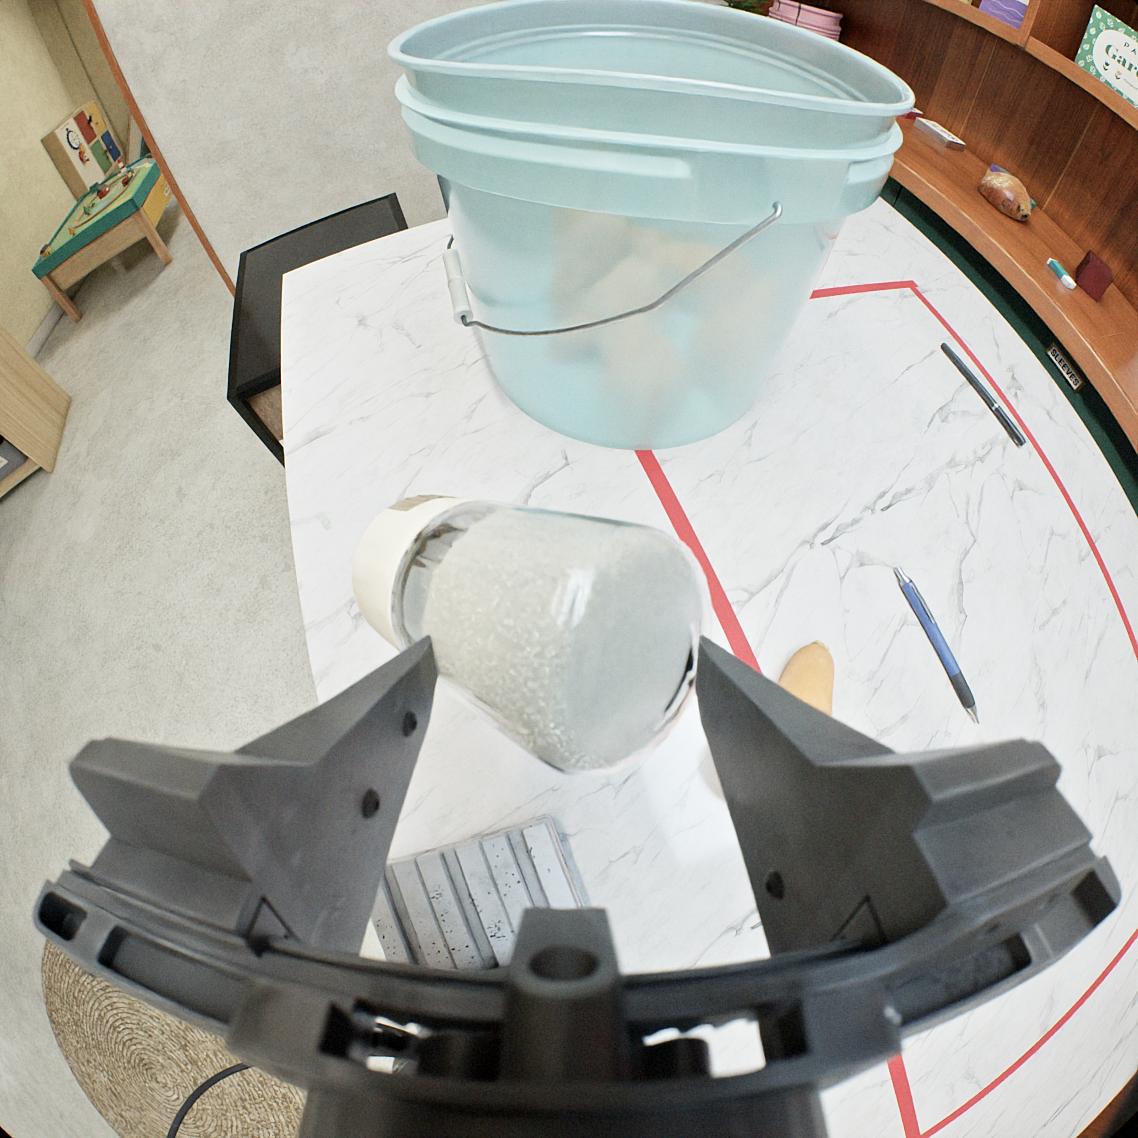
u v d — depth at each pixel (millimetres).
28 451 1318
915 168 545
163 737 1085
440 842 293
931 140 624
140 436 1491
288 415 429
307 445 414
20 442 1271
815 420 409
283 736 76
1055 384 439
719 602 350
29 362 1329
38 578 1282
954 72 531
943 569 353
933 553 358
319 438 416
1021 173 550
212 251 1032
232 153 830
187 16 460
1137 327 434
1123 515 367
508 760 314
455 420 416
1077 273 455
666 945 263
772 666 331
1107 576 340
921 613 331
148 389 1587
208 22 502
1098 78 224
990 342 460
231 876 51
